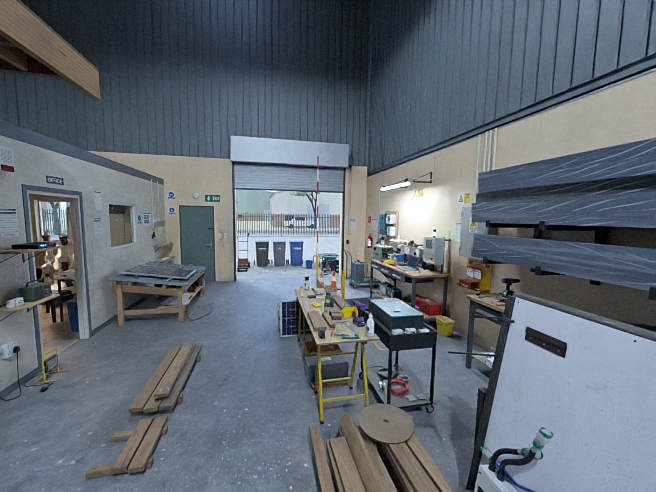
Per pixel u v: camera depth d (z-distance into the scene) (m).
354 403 2.741
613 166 1.918
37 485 1.870
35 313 3.131
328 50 7.768
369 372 3.060
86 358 3.514
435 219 5.032
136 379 3.084
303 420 2.502
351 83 7.976
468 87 4.207
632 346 1.124
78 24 6.492
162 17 6.832
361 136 8.193
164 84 6.984
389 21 6.802
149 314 5.088
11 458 2.072
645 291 2.267
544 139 3.072
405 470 1.684
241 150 7.194
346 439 2.004
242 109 7.447
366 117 8.168
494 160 3.708
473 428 2.437
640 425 1.069
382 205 7.269
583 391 1.260
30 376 3.060
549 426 1.374
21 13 1.718
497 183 2.872
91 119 6.729
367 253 8.347
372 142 7.930
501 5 3.623
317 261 6.414
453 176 4.547
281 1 7.369
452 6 4.547
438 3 4.908
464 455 2.157
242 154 7.209
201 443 2.233
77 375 3.143
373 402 2.760
